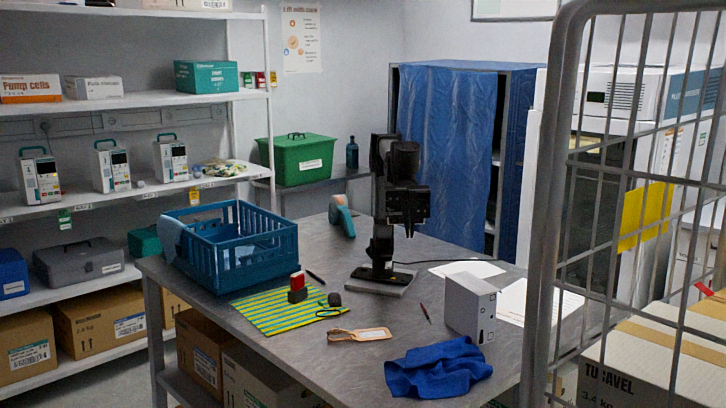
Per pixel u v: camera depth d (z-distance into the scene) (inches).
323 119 165.19
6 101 105.05
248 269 73.00
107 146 119.13
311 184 148.97
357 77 170.07
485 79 129.87
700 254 105.11
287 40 152.34
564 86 33.95
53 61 119.69
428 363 55.50
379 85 176.25
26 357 113.13
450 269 78.83
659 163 108.60
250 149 151.89
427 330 63.32
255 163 153.73
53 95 108.90
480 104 131.87
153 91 129.31
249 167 139.64
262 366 71.45
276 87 153.12
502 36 153.40
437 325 64.38
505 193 133.36
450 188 141.93
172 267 79.61
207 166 137.93
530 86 130.93
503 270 78.66
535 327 38.86
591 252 42.26
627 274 113.28
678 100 107.49
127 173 119.10
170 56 133.86
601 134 134.81
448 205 143.59
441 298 70.64
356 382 54.27
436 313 67.01
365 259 82.15
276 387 67.42
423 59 173.86
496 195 146.40
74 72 122.35
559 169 35.18
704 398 36.17
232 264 71.41
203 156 143.85
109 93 115.01
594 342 45.57
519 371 56.38
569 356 43.51
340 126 169.72
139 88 130.94
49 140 122.00
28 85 106.40
